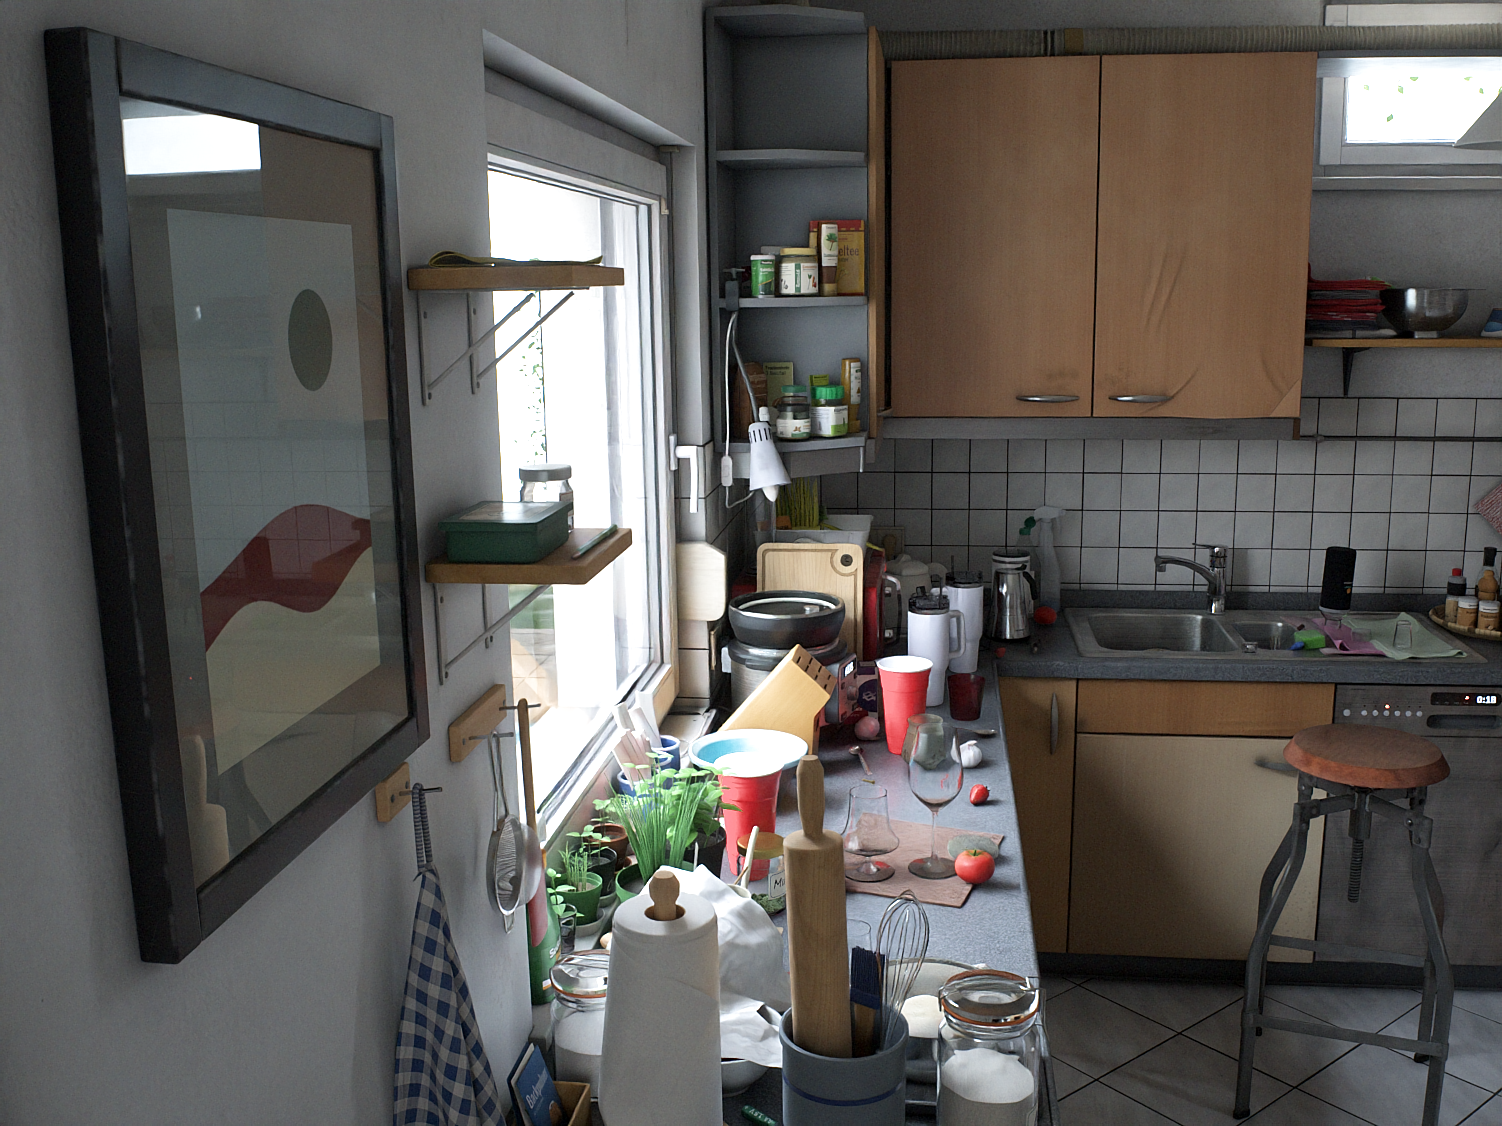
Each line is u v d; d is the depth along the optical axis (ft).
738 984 5.427
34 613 2.288
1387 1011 10.807
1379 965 11.136
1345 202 11.576
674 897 4.441
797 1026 4.455
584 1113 4.696
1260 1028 10.507
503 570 4.045
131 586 2.448
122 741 2.512
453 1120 3.824
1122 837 10.973
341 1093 3.516
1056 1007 11.035
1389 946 10.861
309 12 3.263
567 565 4.020
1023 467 12.365
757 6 8.625
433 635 4.164
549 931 5.365
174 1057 2.723
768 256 8.961
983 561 12.582
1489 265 11.517
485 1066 3.974
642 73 6.966
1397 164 11.745
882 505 12.601
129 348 2.418
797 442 9.189
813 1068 4.349
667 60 7.599
